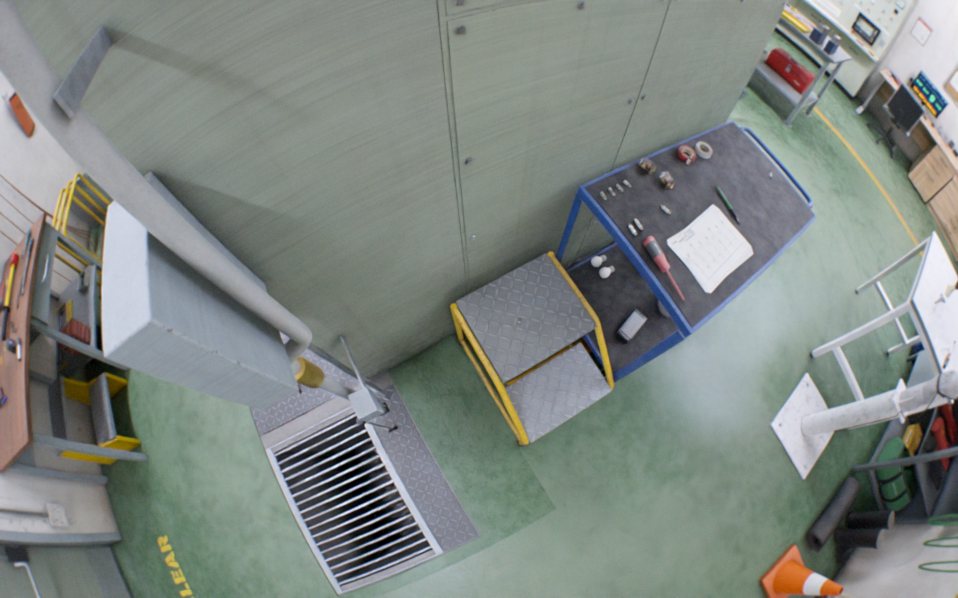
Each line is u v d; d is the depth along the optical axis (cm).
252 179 53.7
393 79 53.3
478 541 139.3
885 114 256.4
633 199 101.0
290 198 62.2
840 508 118.3
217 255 42.9
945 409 88.9
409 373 168.3
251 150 49.2
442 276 121.3
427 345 170.0
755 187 104.3
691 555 130.6
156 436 151.4
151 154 37.7
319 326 105.4
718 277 91.3
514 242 127.2
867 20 187.4
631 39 68.1
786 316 174.8
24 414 68.3
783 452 145.7
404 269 105.3
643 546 134.9
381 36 45.4
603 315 154.3
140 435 150.6
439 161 76.1
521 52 60.2
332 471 208.4
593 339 150.5
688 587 123.9
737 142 112.5
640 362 117.0
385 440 156.7
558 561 134.6
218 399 161.7
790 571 110.3
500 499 146.6
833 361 162.4
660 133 113.0
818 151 231.8
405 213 84.9
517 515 143.6
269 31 35.5
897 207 213.9
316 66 44.1
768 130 236.0
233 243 61.9
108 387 150.8
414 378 167.5
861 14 189.9
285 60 40.5
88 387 137.3
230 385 50.8
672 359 168.3
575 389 142.0
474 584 131.2
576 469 150.7
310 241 74.7
